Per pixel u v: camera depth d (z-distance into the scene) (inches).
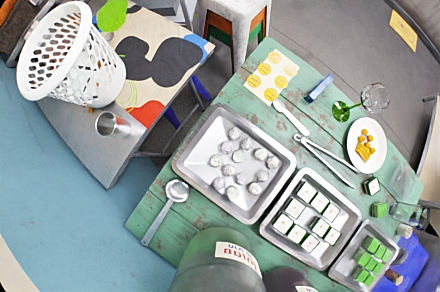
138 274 13.36
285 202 17.31
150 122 20.41
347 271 16.63
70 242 10.78
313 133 17.96
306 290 12.40
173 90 20.66
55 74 10.12
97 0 22.02
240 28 27.66
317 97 18.21
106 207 18.60
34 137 16.58
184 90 50.53
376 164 17.20
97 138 20.34
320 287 16.71
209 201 17.52
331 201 17.28
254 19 29.04
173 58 20.95
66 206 13.59
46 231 9.56
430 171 39.52
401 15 52.56
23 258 6.17
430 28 44.34
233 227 17.34
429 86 51.06
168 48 21.06
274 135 17.95
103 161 20.14
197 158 17.64
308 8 52.75
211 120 17.33
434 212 38.43
